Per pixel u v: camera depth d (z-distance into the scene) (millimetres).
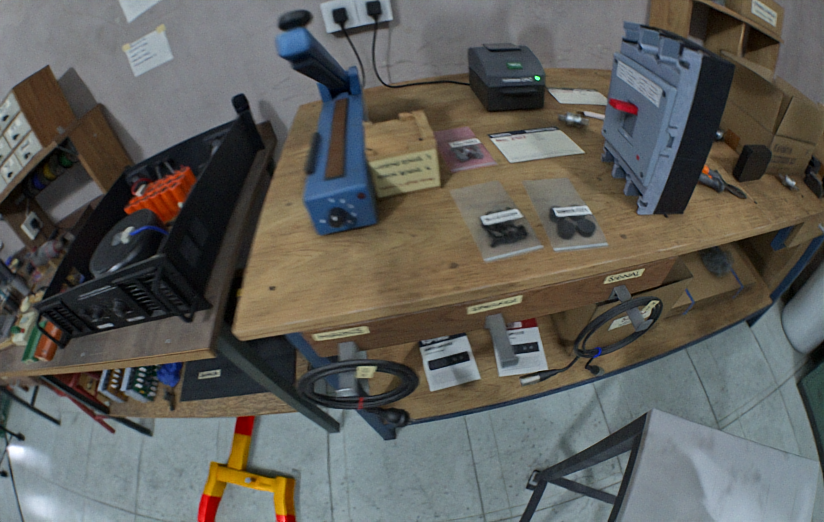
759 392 824
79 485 979
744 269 907
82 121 612
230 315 1154
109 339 523
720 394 894
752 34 550
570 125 593
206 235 575
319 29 721
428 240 439
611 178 471
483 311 463
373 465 1034
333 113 586
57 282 505
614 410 994
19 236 737
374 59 769
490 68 585
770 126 355
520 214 413
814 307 701
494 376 961
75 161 697
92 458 1087
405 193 504
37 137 478
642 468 265
